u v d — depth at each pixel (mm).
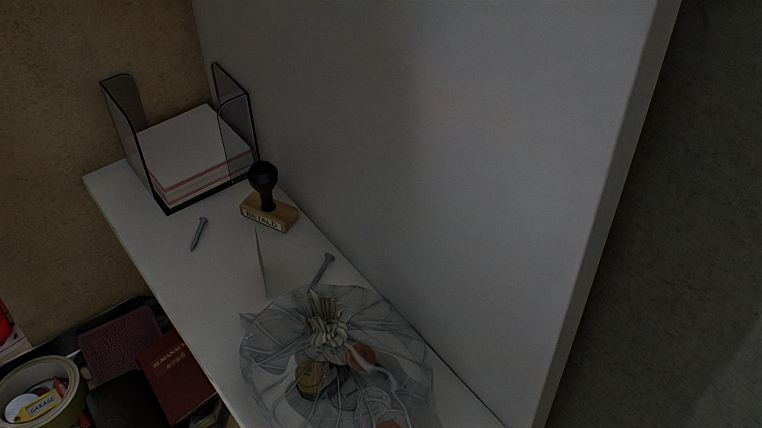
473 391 497
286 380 505
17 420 697
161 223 615
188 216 621
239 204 631
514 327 410
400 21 366
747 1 261
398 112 410
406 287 513
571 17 269
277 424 481
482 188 373
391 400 493
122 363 745
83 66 597
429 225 441
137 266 590
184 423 719
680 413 402
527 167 333
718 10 272
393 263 513
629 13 245
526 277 376
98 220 702
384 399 489
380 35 388
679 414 403
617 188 306
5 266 665
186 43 647
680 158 321
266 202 597
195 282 569
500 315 417
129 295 789
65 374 742
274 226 602
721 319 344
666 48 258
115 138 659
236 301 555
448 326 483
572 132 297
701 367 370
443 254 442
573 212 320
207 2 590
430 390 499
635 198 357
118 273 760
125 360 746
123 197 639
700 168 314
